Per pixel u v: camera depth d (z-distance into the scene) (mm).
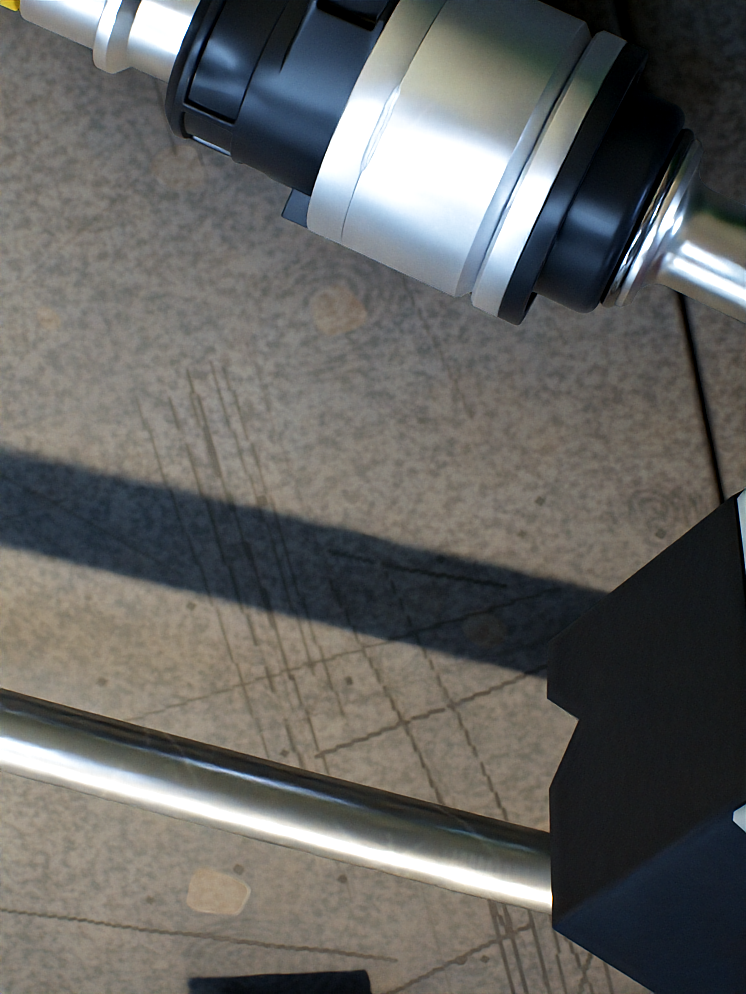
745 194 169
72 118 170
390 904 195
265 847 193
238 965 198
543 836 176
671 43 165
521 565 182
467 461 179
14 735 173
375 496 180
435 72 147
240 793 173
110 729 174
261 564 183
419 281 173
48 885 196
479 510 180
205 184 171
